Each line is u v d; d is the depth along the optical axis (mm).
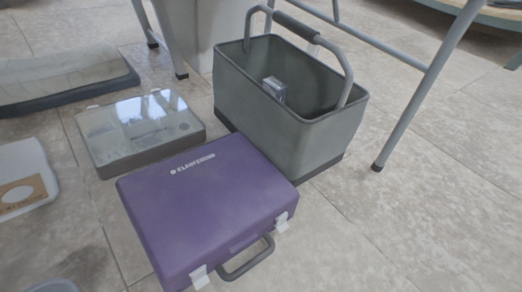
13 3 1247
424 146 871
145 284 499
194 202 530
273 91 827
